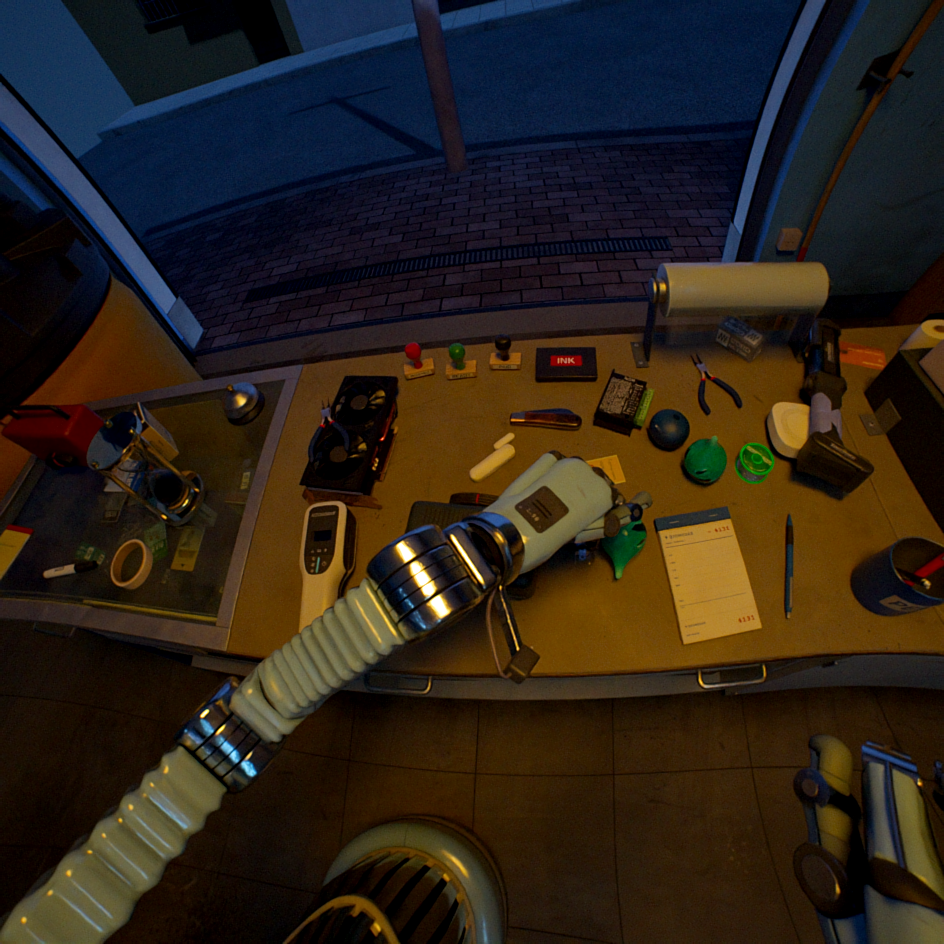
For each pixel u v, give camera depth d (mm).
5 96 1543
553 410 719
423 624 309
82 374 1106
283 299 2699
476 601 323
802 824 996
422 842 960
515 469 686
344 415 755
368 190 3339
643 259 2297
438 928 733
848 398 635
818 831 182
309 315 2545
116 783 1356
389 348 2251
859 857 174
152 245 3850
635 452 663
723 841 1008
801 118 1265
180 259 3468
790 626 489
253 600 649
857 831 181
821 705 1121
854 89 1175
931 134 1262
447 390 792
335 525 624
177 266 3405
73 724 1499
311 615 559
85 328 1120
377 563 326
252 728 390
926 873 156
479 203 2888
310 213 3322
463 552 363
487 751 1262
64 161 1703
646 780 1128
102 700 1532
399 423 773
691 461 591
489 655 553
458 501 617
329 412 754
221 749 371
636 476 643
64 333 1035
